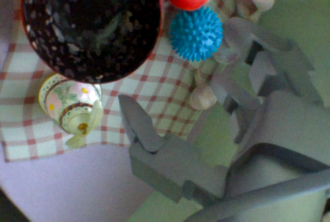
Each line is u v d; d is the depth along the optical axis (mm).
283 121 103
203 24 251
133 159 123
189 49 271
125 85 325
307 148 95
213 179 114
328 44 343
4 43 225
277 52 140
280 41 148
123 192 491
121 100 150
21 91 259
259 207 90
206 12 259
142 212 791
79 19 233
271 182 91
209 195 112
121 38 254
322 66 349
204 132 553
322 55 350
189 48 270
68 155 352
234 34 168
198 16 259
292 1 388
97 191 443
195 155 122
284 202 88
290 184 83
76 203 433
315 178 81
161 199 698
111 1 236
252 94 447
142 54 242
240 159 105
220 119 512
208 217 92
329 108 107
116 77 237
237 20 170
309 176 83
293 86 121
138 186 506
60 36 226
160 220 700
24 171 329
